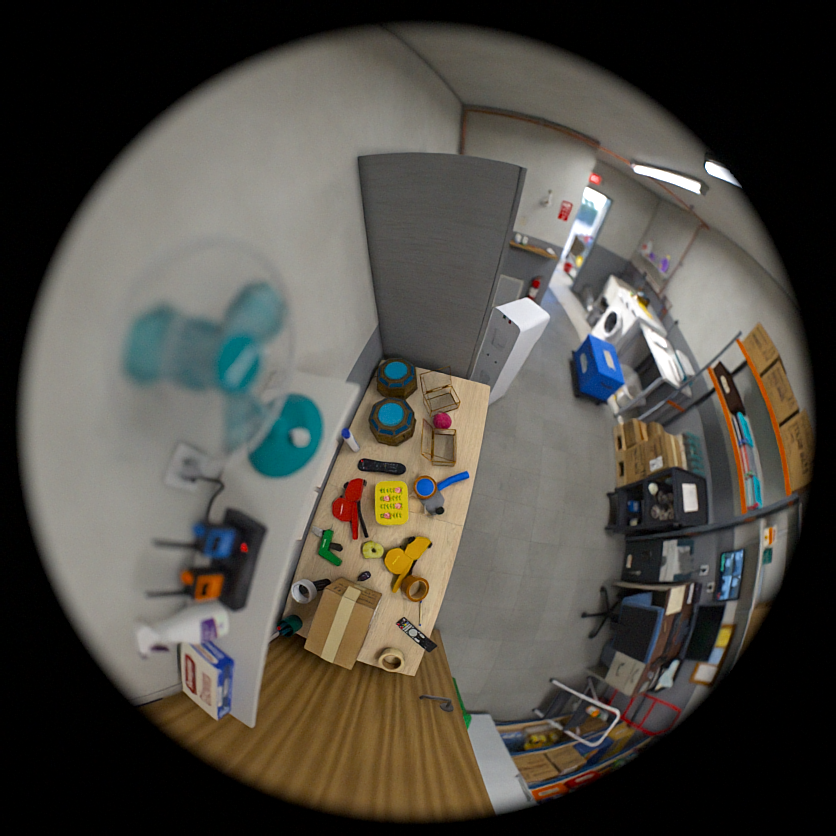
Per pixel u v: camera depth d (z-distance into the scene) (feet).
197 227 0.549
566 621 4.134
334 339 2.454
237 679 0.582
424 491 3.009
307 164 0.912
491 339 5.113
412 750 0.661
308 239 1.423
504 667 3.662
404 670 1.980
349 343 2.842
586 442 6.631
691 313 3.873
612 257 7.842
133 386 0.543
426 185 1.530
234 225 0.761
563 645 3.754
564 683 2.999
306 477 1.303
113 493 0.429
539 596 4.614
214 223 0.631
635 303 5.914
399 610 2.430
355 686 1.652
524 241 6.338
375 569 2.686
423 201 1.705
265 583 0.990
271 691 0.988
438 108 1.721
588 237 10.011
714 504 2.508
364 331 3.167
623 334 6.550
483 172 1.266
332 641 1.720
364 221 2.035
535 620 4.289
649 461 4.581
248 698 0.507
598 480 6.026
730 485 2.058
